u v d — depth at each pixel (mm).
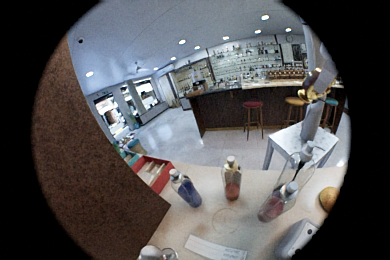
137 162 471
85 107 108
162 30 1404
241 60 3204
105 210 115
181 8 856
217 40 2783
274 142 464
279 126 1479
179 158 1794
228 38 2666
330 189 77
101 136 135
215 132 2149
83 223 70
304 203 121
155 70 4898
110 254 77
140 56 2292
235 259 97
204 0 714
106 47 1068
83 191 92
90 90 2388
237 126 1923
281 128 1437
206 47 3470
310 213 91
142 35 1312
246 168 1157
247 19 1277
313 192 123
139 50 1899
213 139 1958
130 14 638
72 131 90
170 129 3114
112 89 3576
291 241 60
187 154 1823
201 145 1921
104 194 124
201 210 240
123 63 2161
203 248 142
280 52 2181
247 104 1302
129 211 159
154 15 863
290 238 68
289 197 81
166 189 342
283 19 870
